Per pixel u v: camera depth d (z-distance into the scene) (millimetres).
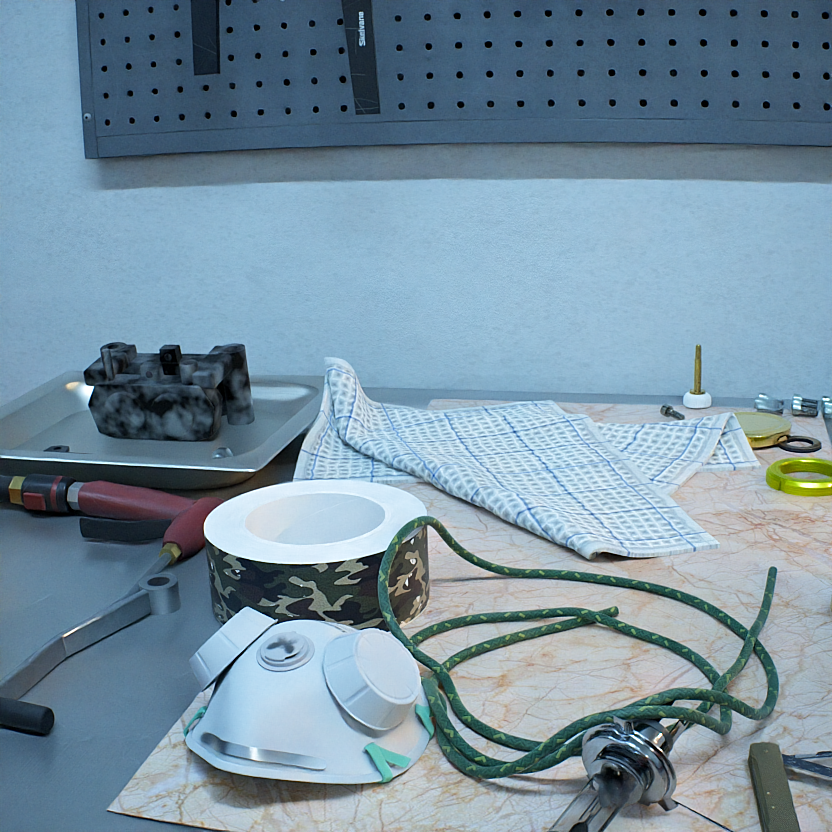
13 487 801
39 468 859
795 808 443
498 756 499
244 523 643
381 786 480
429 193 1033
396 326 1075
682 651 572
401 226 1048
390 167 1035
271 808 466
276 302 1096
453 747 499
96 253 1126
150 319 1132
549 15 964
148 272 1119
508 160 1009
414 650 571
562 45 948
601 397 1028
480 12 956
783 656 566
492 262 1038
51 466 855
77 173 1107
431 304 1062
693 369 1022
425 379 1083
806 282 976
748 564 675
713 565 677
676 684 549
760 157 956
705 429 865
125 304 1134
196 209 1089
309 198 1060
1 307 1169
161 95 1042
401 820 456
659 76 936
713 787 464
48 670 581
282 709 470
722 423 863
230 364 950
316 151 1046
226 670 509
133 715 543
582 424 905
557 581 669
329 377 941
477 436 903
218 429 969
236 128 1035
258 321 1106
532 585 666
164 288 1119
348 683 478
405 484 834
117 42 1037
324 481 704
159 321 1130
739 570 668
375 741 486
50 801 472
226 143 1041
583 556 701
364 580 600
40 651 577
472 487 779
